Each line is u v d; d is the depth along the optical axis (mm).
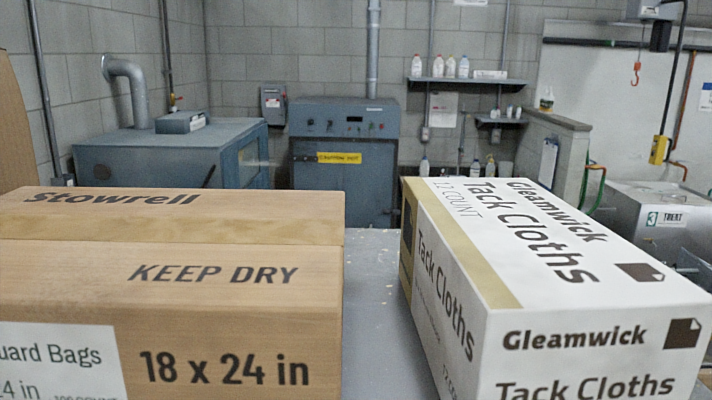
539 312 200
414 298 365
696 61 3343
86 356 223
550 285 222
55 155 1705
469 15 3287
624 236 3170
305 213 345
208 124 2311
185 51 3005
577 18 3275
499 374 209
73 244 279
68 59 1788
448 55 3378
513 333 203
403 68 3414
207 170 1795
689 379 220
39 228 301
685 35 3286
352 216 3165
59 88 1741
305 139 2998
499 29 3313
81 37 1867
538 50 3353
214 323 217
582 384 215
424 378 300
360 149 3016
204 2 3288
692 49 3279
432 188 382
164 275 244
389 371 307
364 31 3336
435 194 366
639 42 3275
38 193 378
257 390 230
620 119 3495
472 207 336
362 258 479
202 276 244
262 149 2481
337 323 219
